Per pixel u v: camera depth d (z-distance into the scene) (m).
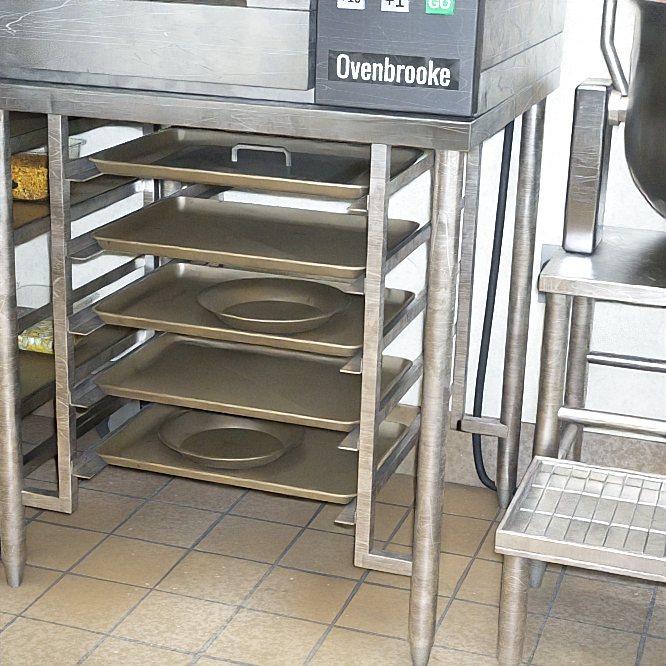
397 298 2.336
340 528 2.563
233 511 2.618
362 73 1.844
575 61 2.475
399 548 2.493
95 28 1.938
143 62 1.930
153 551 2.451
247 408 2.126
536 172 2.459
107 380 2.250
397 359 2.373
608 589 2.372
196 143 2.365
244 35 1.871
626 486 2.207
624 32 2.434
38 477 2.737
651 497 2.170
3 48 1.993
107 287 2.913
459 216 1.889
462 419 2.630
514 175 2.569
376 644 2.175
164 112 1.952
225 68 1.893
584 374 2.551
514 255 2.512
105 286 2.914
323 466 2.279
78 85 2.020
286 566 2.414
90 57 1.953
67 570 2.374
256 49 1.871
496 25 1.886
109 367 2.296
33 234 2.355
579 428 2.584
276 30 1.855
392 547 2.496
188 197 2.414
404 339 2.731
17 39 1.982
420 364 2.351
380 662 2.125
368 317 1.977
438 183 1.871
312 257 2.146
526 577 2.008
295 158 2.226
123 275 2.707
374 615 2.261
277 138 2.329
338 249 2.198
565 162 2.532
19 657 2.105
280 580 2.364
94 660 2.104
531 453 2.704
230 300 2.289
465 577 2.396
